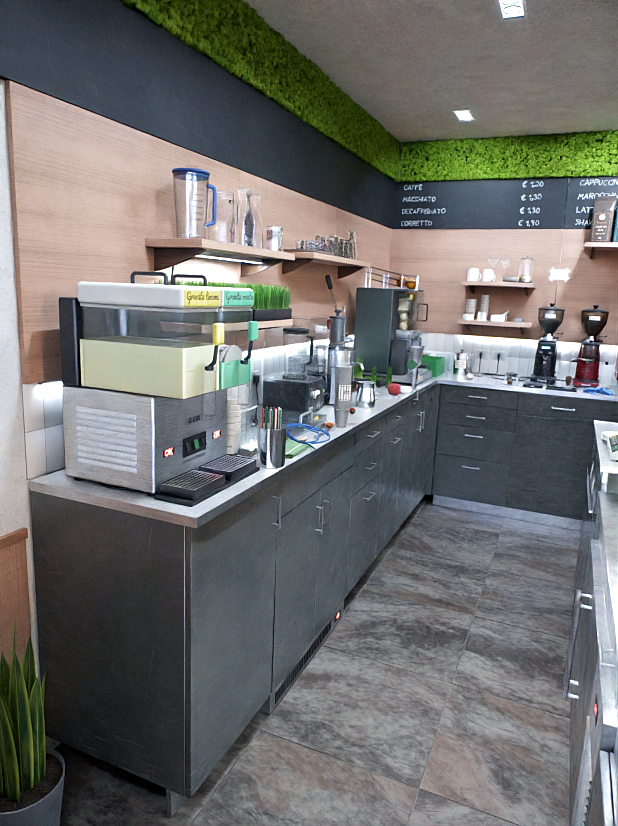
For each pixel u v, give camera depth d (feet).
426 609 10.178
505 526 14.018
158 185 7.220
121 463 5.683
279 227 8.653
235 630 6.299
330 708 7.670
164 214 7.387
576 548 12.948
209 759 6.106
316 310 12.118
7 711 5.219
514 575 11.564
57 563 6.033
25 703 5.233
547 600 10.659
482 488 14.485
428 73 10.704
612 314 14.434
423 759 6.897
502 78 10.792
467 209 15.338
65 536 5.922
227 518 5.855
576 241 14.479
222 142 8.325
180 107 7.400
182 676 5.609
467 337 15.925
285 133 9.982
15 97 5.316
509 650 9.099
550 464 13.759
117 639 5.873
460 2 8.059
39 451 6.075
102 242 6.488
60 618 6.155
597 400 13.195
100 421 5.722
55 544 5.998
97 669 6.061
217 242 7.076
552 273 14.807
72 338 5.687
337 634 9.325
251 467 6.469
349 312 13.922
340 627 9.523
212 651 5.895
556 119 13.108
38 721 5.412
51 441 6.204
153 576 5.543
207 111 7.920
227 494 5.840
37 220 5.683
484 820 6.129
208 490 5.710
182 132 7.494
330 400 10.454
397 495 12.297
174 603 5.496
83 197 6.168
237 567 6.171
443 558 12.174
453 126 13.999
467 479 14.595
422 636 9.371
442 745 7.123
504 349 15.599
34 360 5.844
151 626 5.660
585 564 8.438
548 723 7.570
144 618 5.679
